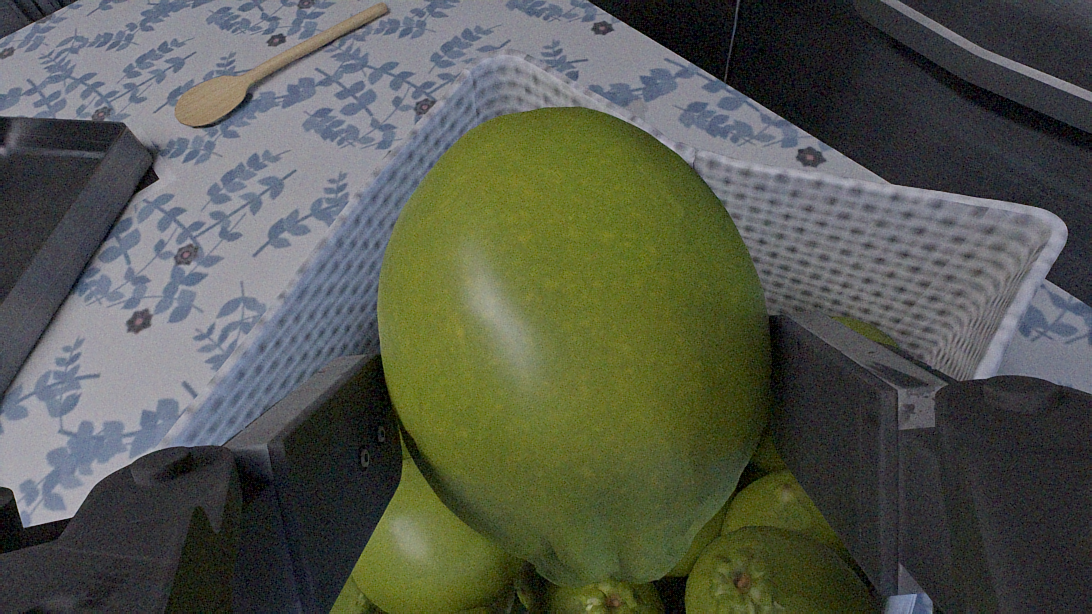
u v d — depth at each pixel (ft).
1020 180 1.783
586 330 0.228
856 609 0.598
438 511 0.729
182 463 0.188
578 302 0.230
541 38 2.014
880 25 1.705
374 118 1.903
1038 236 0.676
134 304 1.631
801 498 0.805
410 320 0.258
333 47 2.118
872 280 0.880
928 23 1.598
